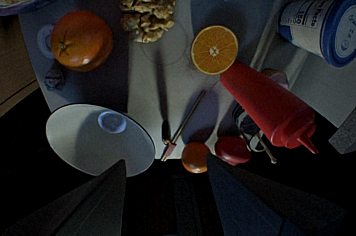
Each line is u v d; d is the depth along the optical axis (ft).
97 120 0.838
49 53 0.533
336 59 0.387
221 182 0.241
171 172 6.000
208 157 0.309
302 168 6.155
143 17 0.482
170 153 1.158
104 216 0.178
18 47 0.522
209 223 4.629
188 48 0.657
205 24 0.587
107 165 0.880
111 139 0.922
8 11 0.260
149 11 0.477
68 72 0.633
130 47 0.616
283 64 0.759
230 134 1.137
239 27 0.605
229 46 0.573
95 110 0.726
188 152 0.990
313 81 0.770
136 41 0.560
